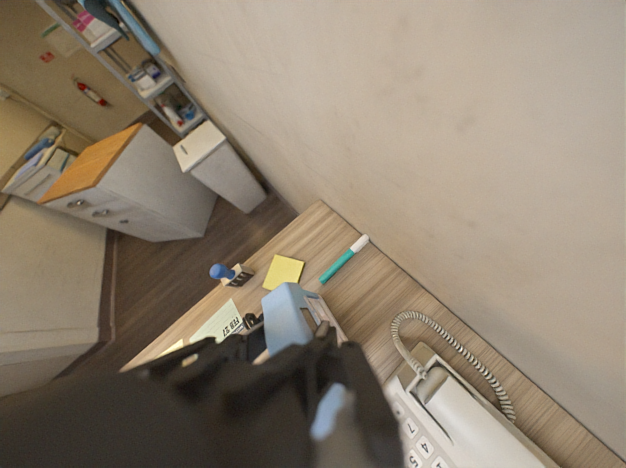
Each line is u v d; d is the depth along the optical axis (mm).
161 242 1787
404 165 131
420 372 176
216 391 65
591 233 72
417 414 194
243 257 1358
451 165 101
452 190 112
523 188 81
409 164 126
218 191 1246
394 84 95
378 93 106
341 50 106
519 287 122
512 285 126
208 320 360
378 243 305
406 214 174
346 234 349
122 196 1070
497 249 116
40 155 1609
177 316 1310
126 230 1546
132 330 1392
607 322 90
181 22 322
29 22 2521
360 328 271
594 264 78
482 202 101
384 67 93
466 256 145
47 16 2573
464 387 173
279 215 1431
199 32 283
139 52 3302
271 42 154
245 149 1125
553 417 180
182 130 1744
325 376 93
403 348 217
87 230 1903
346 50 103
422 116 95
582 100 52
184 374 64
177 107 1975
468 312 212
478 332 228
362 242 317
